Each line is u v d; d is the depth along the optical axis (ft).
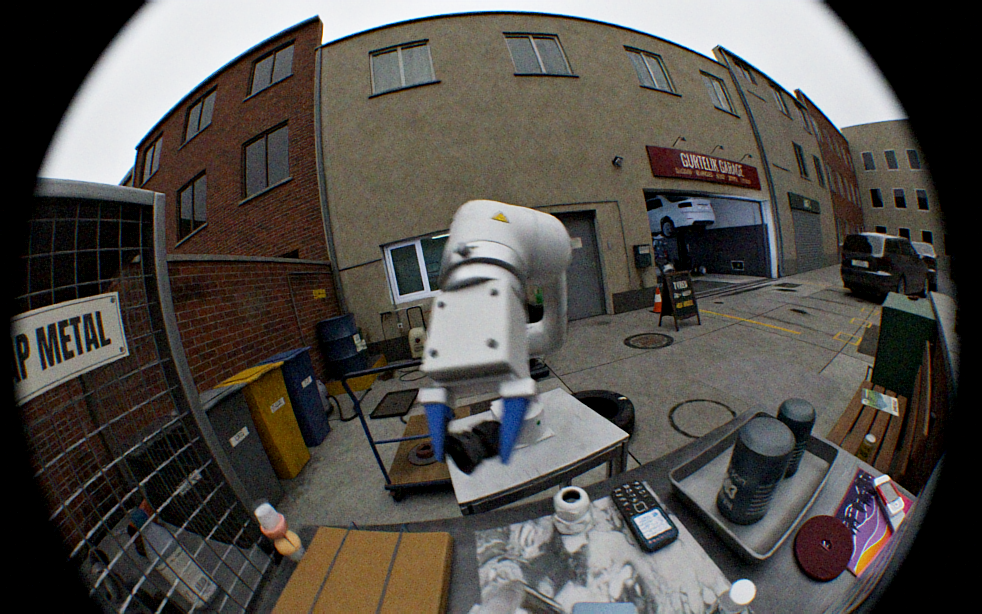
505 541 1.122
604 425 2.113
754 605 0.344
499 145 14.087
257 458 4.630
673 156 14.730
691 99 13.788
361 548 1.040
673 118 14.201
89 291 0.630
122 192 0.427
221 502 3.100
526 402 0.563
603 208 15.420
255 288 7.819
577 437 2.054
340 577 0.852
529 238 0.781
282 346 9.108
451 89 12.929
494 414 2.247
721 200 22.920
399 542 1.084
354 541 1.084
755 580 0.440
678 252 31.260
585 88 13.449
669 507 1.032
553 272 0.836
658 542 0.824
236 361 6.414
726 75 12.976
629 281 16.565
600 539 1.001
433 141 13.683
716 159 14.930
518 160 14.387
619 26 11.736
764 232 17.941
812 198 16.807
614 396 6.282
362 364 12.573
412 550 1.033
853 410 1.565
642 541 0.862
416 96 12.834
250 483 4.114
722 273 26.251
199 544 1.037
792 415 0.776
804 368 4.936
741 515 0.721
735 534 0.694
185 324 4.487
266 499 4.429
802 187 16.356
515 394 0.561
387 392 10.876
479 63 12.568
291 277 10.382
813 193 16.676
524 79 13.090
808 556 0.331
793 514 0.570
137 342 2.832
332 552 0.999
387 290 15.310
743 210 20.218
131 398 2.439
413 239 15.375
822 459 0.674
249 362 7.036
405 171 13.940
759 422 0.790
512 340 0.611
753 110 13.964
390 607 0.722
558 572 0.890
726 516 0.794
